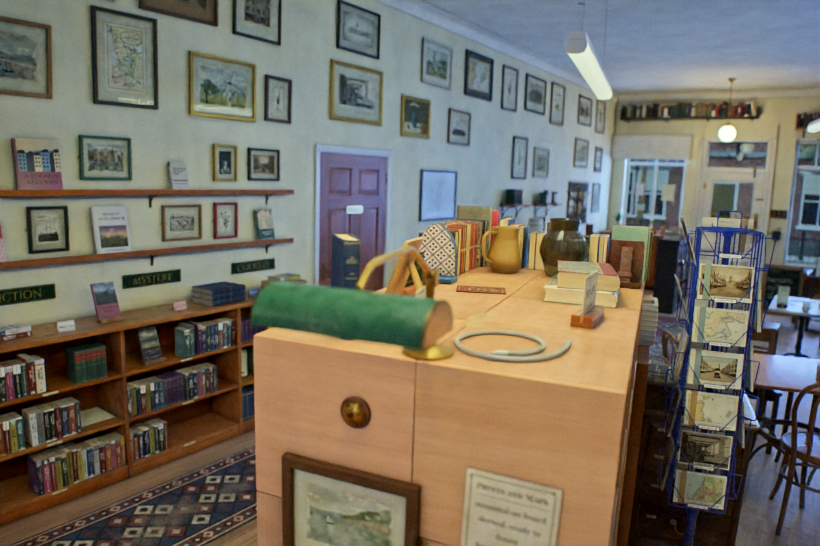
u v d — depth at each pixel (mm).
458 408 1055
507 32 6756
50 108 3219
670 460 2257
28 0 3048
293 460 1192
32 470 3092
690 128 10335
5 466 3206
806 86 9010
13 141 3067
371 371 1116
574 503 992
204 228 4143
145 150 3715
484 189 7309
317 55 4808
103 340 3480
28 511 3026
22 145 3103
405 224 6066
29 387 2983
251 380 4204
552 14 5948
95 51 3358
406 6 5626
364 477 1129
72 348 3221
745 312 2074
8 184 3094
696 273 2122
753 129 9740
